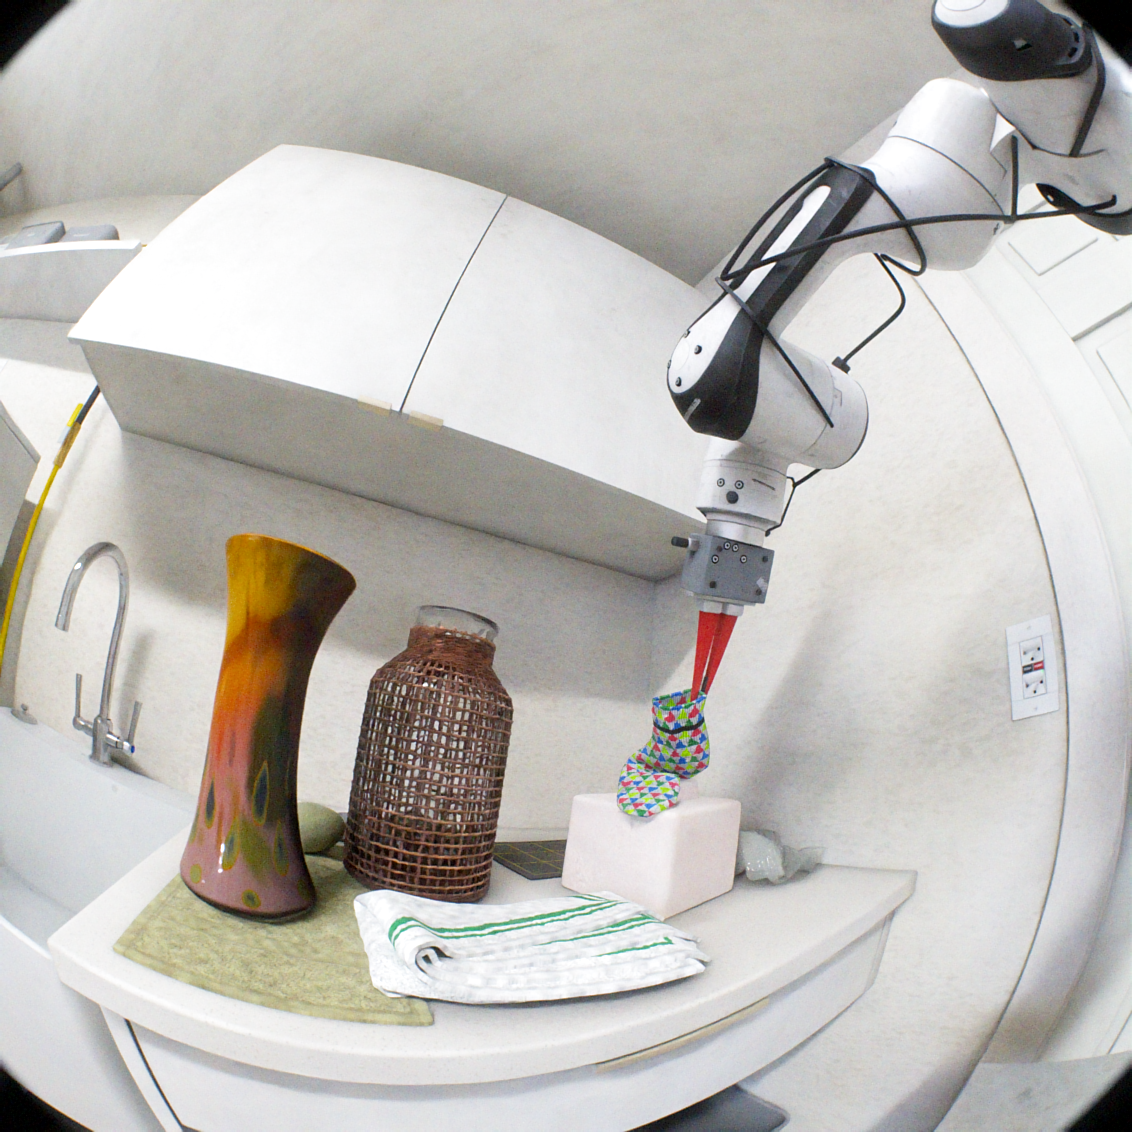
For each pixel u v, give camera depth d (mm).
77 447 499
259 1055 70
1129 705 164
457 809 361
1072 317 256
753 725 700
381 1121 82
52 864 203
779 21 306
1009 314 382
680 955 223
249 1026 80
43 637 394
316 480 759
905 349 541
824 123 569
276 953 156
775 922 300
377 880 314
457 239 691
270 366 467
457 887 335
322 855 369
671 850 367
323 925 219
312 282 526
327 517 771
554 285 764
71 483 484
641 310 869
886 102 412
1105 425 239
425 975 161
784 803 585
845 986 269
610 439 696
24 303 311
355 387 520
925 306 494
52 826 239
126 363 406
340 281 549
